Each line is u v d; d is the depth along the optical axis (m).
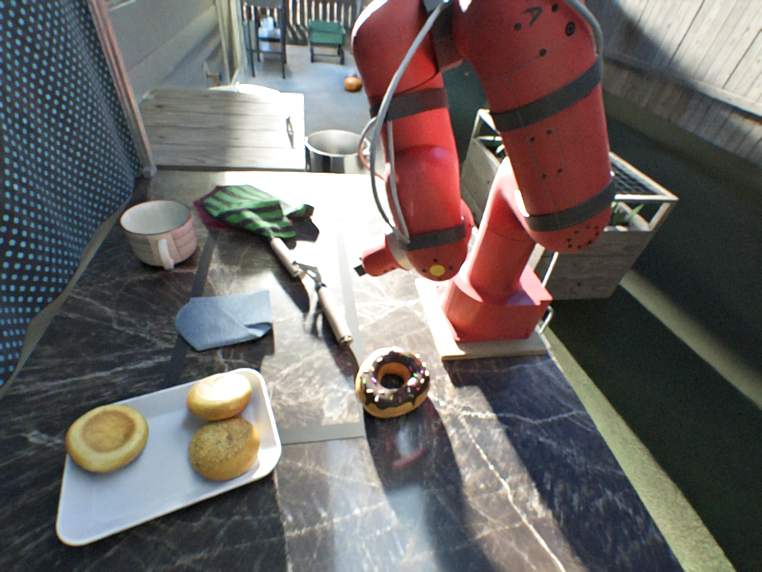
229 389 0.440
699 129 4.475
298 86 4.252
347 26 7.785
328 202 0.879
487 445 0.474
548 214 0.354
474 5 0.267
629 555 0.398
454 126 3.915
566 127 0.293
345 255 0.735
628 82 5.438
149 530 0.374
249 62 4.826
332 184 0.946
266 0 3.889
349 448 0.455
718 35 4.244
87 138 0.675
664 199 1.645
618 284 2.161
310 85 4.326
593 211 0.347
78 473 0.392
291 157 1.117
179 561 0.359
